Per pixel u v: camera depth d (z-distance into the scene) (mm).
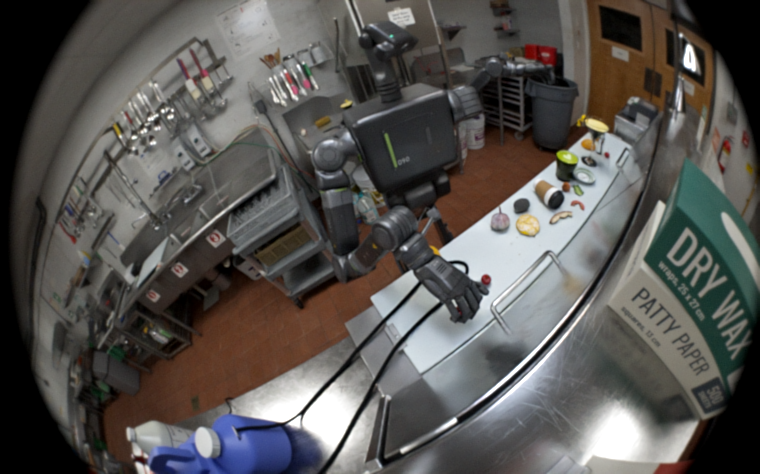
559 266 426
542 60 1895
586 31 1322
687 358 60
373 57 483
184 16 776
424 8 1130
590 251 329
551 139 1983
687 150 216
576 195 609
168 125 1294
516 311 406
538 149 2261
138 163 1257
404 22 1160
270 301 1949
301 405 488
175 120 1314
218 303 2136
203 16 892
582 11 1133
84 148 702
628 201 312
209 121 1519
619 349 138
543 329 248
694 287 62
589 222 493
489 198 2000
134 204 1395
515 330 322
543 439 121
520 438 131
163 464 149
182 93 1222
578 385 140
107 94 667
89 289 1203
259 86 1443
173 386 1509
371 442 227
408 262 440
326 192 617
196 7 787
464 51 2258
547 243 548
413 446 184
